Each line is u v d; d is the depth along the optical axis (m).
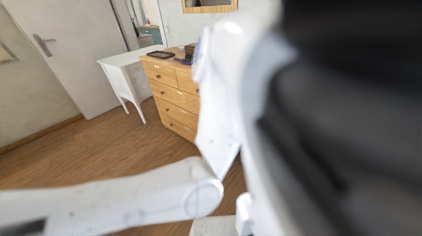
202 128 0.274
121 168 1.463
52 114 1.932
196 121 1.320
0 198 0.181
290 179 0.087
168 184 0.258
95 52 1.941
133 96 1.740
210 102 0.251
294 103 0.058
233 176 1.338
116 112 2.271
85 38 1.818
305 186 0.082
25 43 1.577
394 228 0.051
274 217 0.114
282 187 0.102
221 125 0.255
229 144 0.267
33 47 1.627
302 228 0.088
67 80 1.807
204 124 0.270
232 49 0.123
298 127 0.051
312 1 0.051
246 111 0.130
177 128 1.647
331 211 0.071
